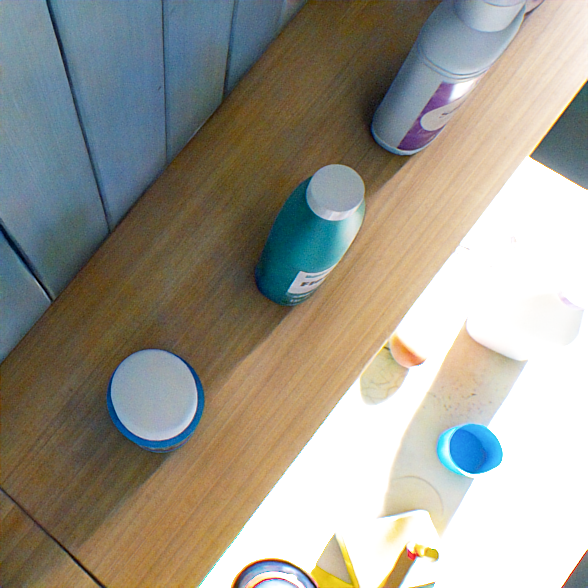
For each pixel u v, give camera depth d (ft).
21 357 2.218
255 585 3.203
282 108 2.317
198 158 2.315
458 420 3.505
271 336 2.110
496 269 3.684
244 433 2.043
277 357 2.090
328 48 2.353
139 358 1.521
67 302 2.245
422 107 1.926
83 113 1.583
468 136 2.188
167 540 1.994
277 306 2.133
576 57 2.205
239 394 2.077
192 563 1.966
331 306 2.107
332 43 2.356
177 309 2.181
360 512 3.458
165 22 1.634
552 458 3.389
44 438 2.133
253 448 2.027
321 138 2.265
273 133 2.297
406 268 2.103
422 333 3.477
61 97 1.437
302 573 3.239
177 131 2.210
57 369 2.188
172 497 2.025
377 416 3.572
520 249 3.693
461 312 3.650
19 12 1.134
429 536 3.251
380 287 2.100
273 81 2.351
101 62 1.483
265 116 2.319
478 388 3.532
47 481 2.095
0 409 2.181
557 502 3.333
